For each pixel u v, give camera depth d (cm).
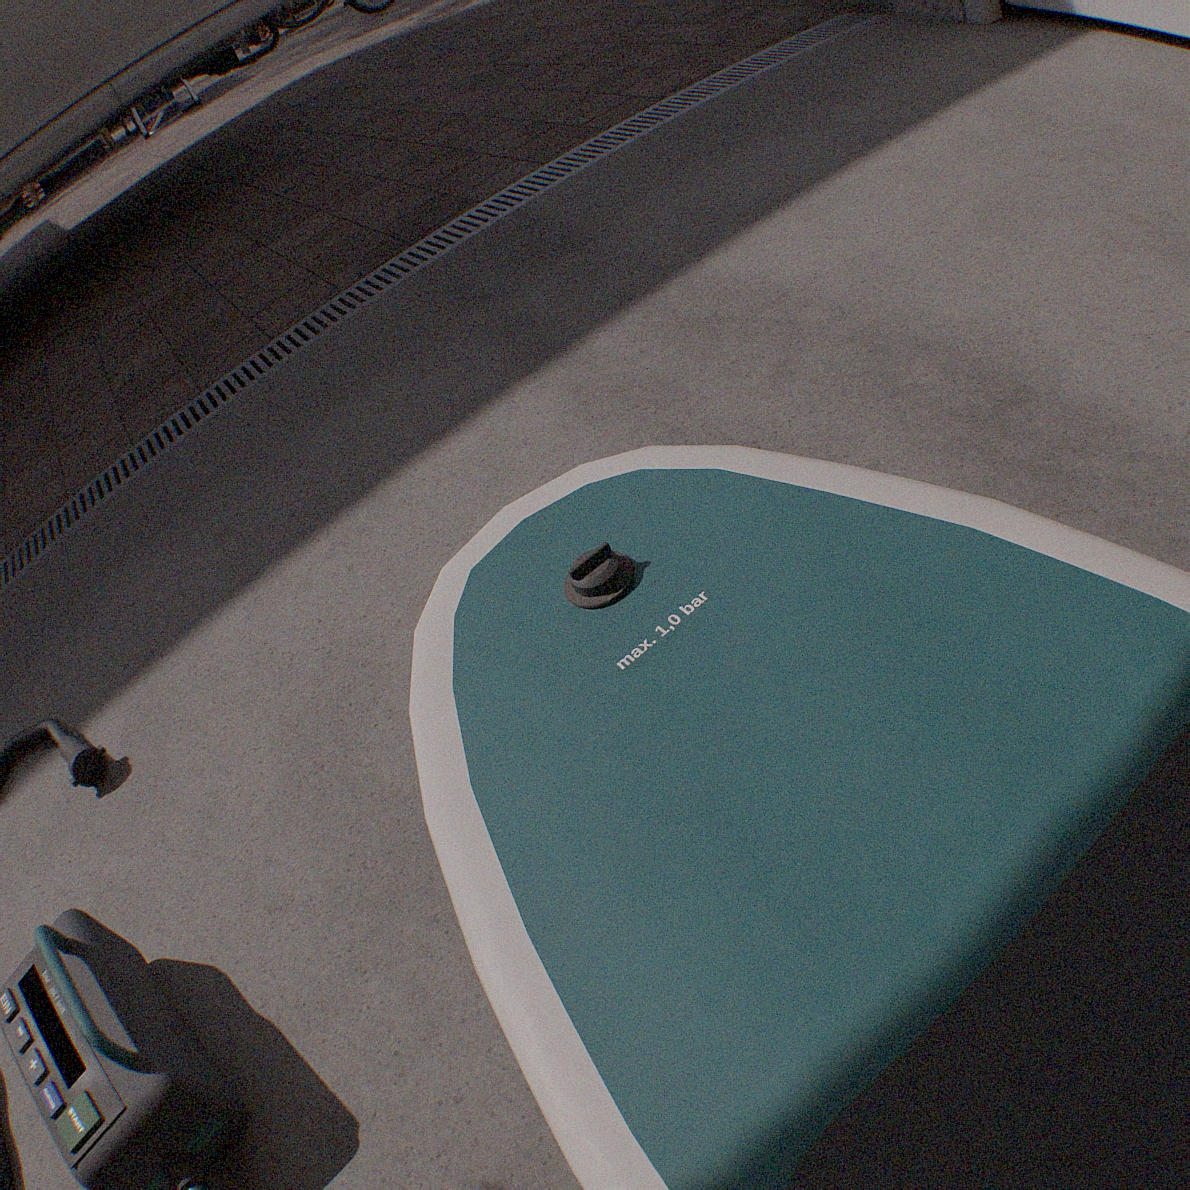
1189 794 54.1
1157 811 54.4
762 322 113.3
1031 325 97.1
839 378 101.0
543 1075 57.4
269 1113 62.2
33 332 256.8
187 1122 55.0
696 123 169.7
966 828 59.6
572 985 61.4
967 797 61.0
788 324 111.3
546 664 82.3
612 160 168.3
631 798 70.1
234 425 143.3
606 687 78.4
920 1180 44.2
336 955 71.2
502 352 128.6
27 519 153.0
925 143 136.2
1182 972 46.5
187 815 87.4
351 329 152.4
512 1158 55.6
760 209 135.1
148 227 287.8
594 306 129.3
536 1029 59.9
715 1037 55.7
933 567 75.9
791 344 108.2
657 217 143.7
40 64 188.9
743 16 222.4
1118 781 57.9
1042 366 92.0
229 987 71.7
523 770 75.5
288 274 185.6
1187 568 69.7
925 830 60.7
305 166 252.9
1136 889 51.5
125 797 92.1
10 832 94.6
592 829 69.4
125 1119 52.2
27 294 311.7
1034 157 123.9
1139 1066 43.7
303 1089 63.1
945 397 93.5
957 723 65.1
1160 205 106.4
